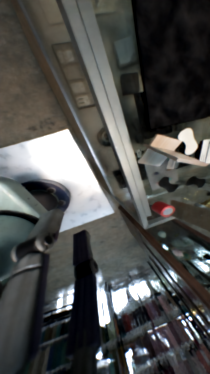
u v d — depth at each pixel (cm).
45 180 28.7
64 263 178.0
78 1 16.2
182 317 155.2
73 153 29.5
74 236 10.4
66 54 45.7
